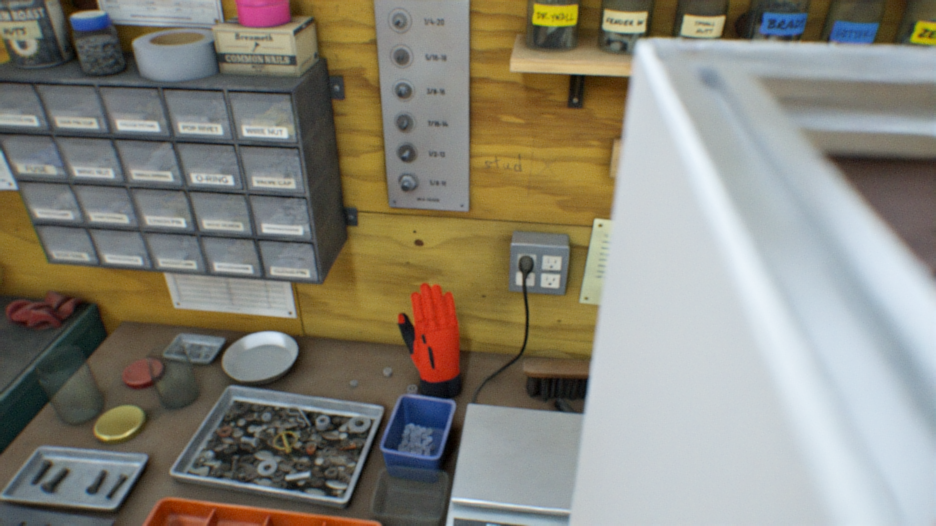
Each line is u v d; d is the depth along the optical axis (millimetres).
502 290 1298
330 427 1200
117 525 1033
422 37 1034
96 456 1132
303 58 1005
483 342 1378
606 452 366
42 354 1306
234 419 1215
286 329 1428
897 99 301
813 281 156
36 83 996
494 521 964
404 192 1192
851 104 313
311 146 1038
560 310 1307
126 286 1419
